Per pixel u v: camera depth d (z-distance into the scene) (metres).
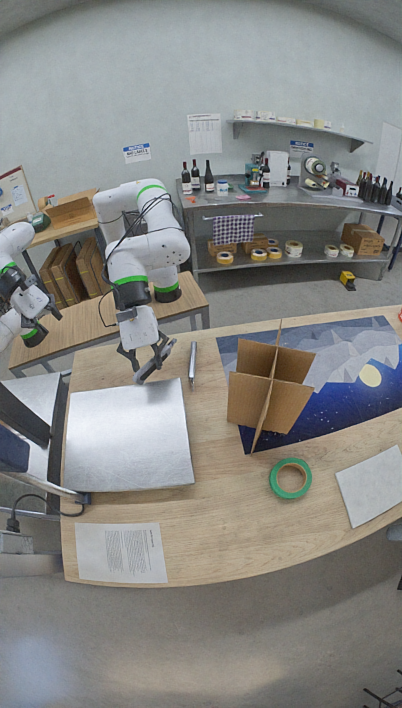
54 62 0.819
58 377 0.955
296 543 0.473
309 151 1.893
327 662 0.478
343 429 0.652
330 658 0.496
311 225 2.623
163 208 0.736
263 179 1.880
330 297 2.299
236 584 0.957
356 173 2.059
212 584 0.967
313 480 0.573
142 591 0.937
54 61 0.810
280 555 0.459
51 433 0.807
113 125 1.526
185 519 0.539
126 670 0.531
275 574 0.972
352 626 0.629
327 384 0.750
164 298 1.318
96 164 1.792
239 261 2.205
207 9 0.615
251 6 0.560
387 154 1.797
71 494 0.487
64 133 1.454
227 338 0.895
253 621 0.789
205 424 0.703
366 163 1.940
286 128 1.702
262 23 0.736
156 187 0.796
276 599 0.867
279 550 0.468
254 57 1.084
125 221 1.870
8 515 1.160
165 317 1.279
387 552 0.905
